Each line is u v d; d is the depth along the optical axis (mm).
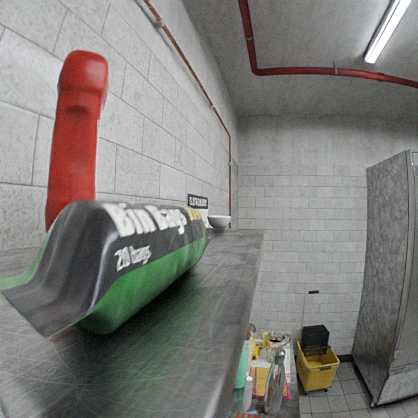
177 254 115
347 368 1596
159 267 92
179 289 133
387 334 1069
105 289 54
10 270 112
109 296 56
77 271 53
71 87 111
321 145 1841
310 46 972
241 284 144
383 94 1195
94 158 134
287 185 1963
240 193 2120
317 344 1587
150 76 513
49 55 209
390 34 597
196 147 901
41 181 232
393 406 895
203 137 996
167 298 117
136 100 462
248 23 792
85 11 254
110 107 375
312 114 1862
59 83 108
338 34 810
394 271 1116
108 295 55
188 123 803
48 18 184
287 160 1960
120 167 423
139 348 67
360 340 1521
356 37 778
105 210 68
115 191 409
